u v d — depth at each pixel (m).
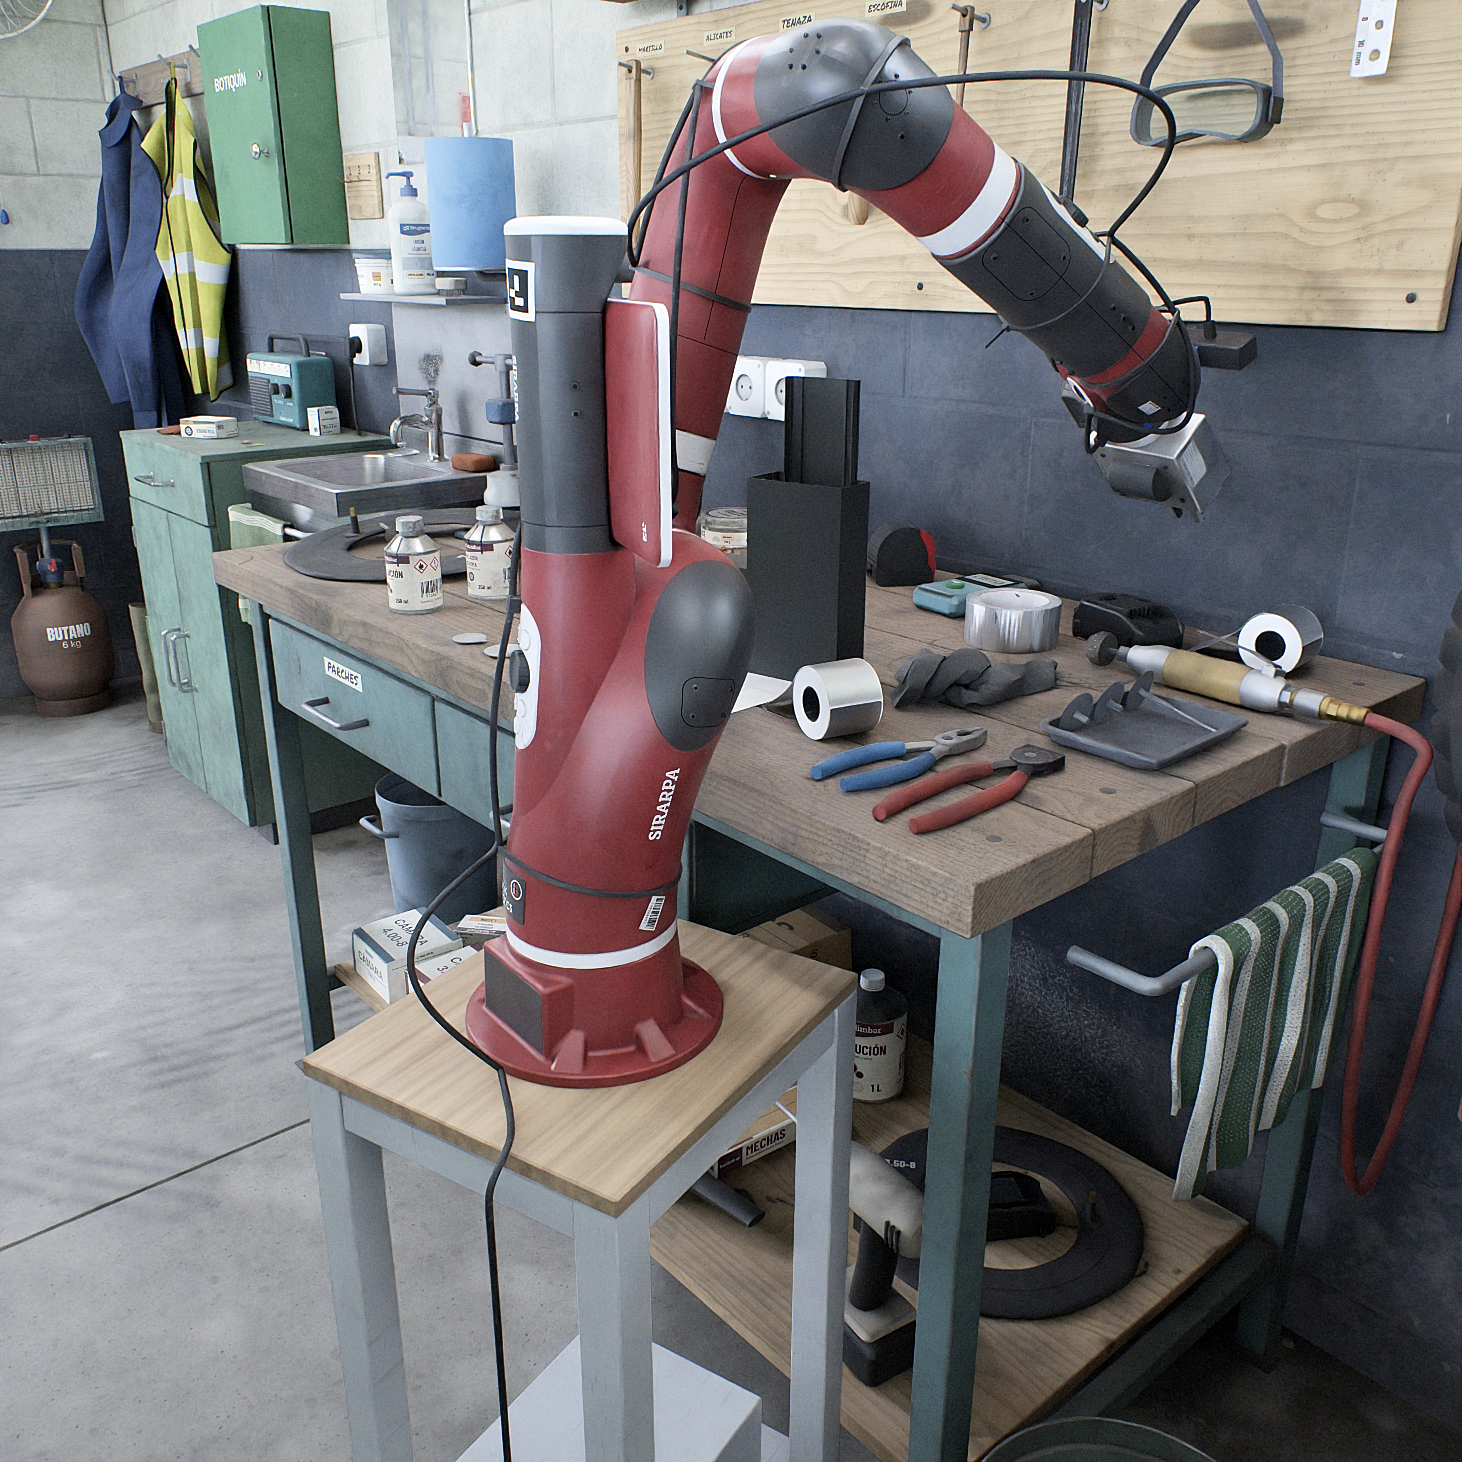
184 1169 1.979
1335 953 1.206
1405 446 1.341
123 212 3.659
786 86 0.928
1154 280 1.097
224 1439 1.528
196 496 2.785
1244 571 1.503
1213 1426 1.547
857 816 1.024
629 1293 0.910
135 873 2.924
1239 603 1.516
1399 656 1.392
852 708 1.160
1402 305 1.288
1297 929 1.135
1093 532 1.644
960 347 1.736
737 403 2.017
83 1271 1.780
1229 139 1.320
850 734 1.200
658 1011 1.032
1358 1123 1.548
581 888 0.968
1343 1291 1.614
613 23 2.115
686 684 0.938
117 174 3.633
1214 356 1.356
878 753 1.127
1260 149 1.359
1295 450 1.427
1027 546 1.725
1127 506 1.599
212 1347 1.657
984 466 1.749
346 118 2.836
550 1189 0.910
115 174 3.631
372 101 2.738
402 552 1.569
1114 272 1.064
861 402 1.890
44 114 3.724
